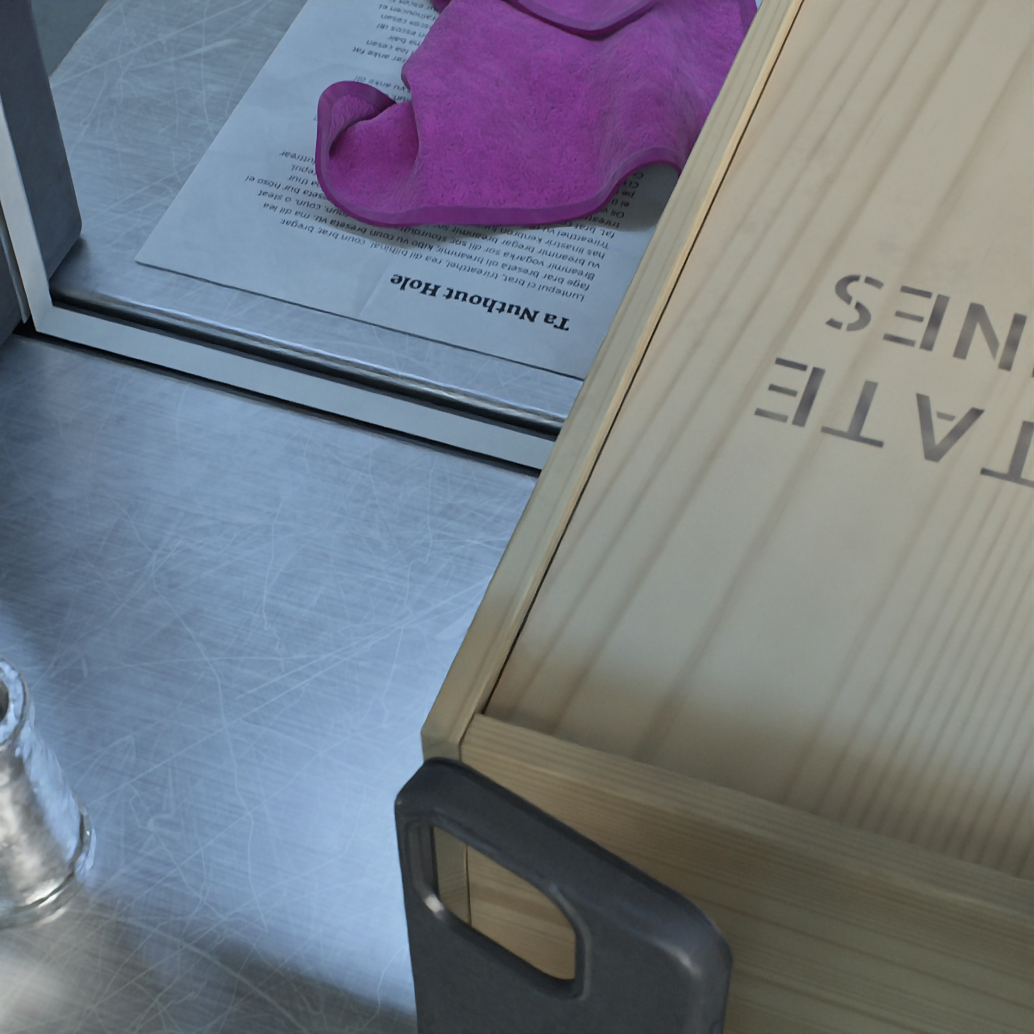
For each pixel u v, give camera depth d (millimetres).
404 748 625
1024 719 512
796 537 547
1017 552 543
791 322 593
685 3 822
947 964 499
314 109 797
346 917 592
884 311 595
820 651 525
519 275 742
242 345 730
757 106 649
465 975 485
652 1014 437
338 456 694
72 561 669
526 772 501
